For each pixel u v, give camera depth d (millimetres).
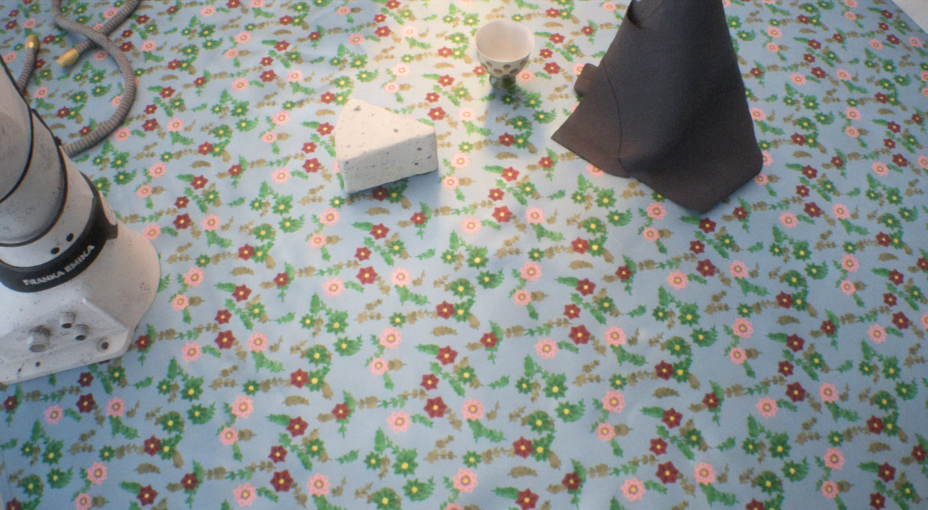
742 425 681
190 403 694
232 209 807
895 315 736
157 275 758
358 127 775
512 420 687
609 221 796
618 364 714
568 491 653
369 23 951
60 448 667
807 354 716
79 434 675
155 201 813
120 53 909
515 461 667
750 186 820
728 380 704
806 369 708
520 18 954
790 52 929
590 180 823
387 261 773
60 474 654
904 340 721
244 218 801
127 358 717
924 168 834
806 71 912
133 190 821
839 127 865
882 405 686
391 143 767
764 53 927
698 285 757
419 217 800
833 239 784
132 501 644
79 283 652
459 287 757
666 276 762
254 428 682
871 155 843
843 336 725
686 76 742
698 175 819
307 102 883
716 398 695
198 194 817
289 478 659
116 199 815
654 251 777
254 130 863
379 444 676
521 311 744
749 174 806
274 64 917
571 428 683
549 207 806
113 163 841
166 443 673
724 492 649
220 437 677
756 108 878
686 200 804
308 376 709
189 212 805
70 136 864
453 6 966
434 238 787
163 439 675
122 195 818
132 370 710
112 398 695
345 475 661
